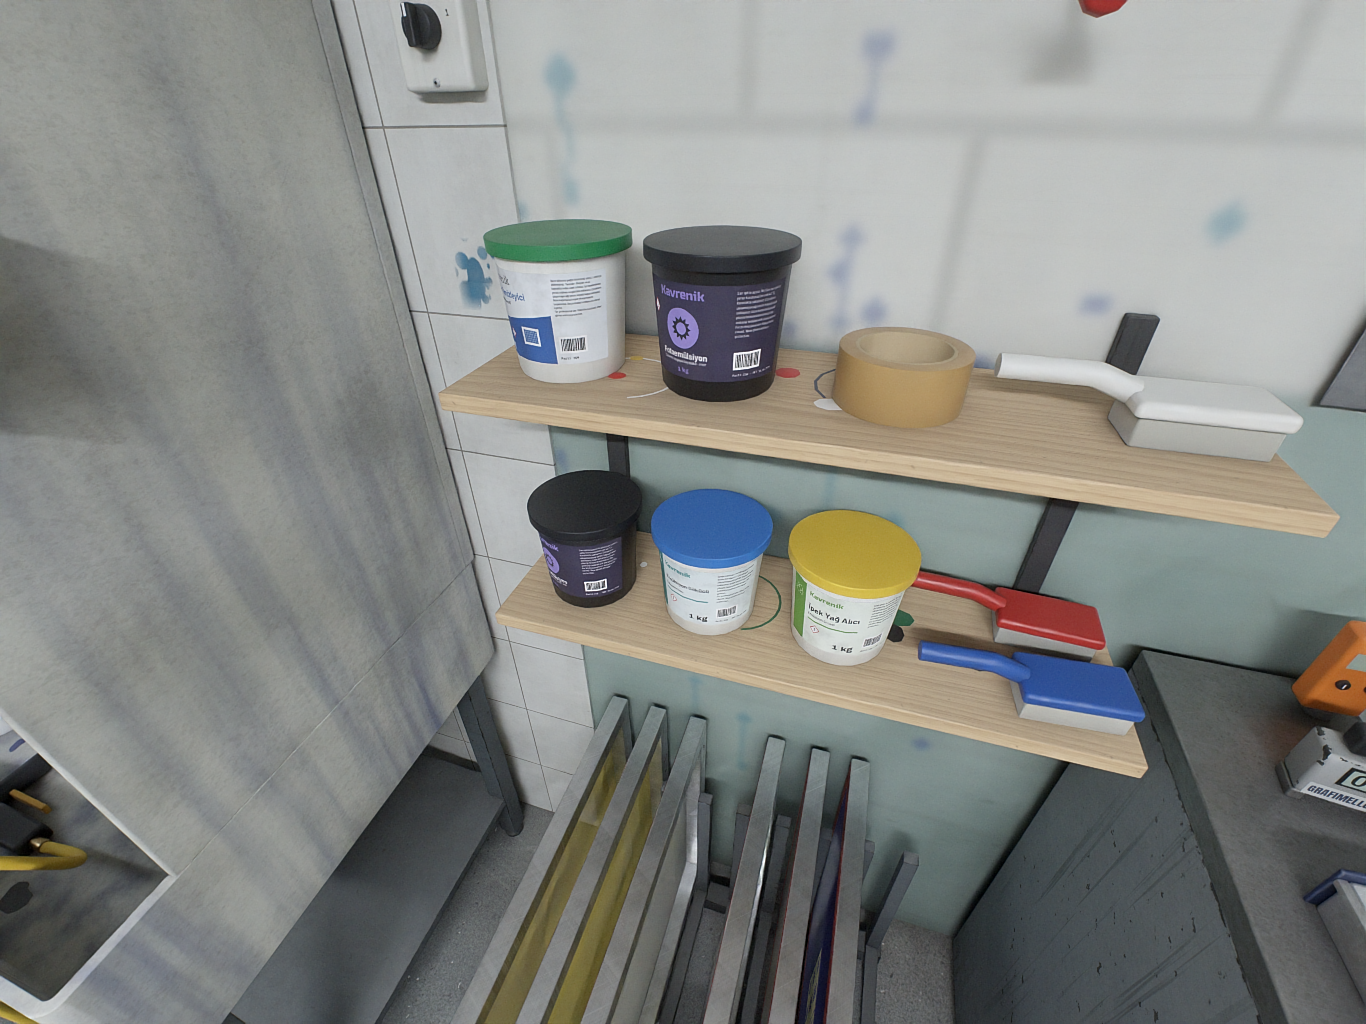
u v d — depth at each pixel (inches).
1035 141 19.04
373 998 39.40
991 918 38.48
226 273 20.75
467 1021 27.01
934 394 18.09
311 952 41.58
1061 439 18.05
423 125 24.54
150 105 17.68
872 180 21.04
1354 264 18.20
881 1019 43.48
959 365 18.00
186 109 18.63
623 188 23.77
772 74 20.20
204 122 19.20
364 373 27.45
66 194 16.18
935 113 19.44
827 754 38.10
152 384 19.12
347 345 26.27
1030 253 20.78
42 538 17.00
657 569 30.23
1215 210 18.57
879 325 23.69
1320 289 18.80
